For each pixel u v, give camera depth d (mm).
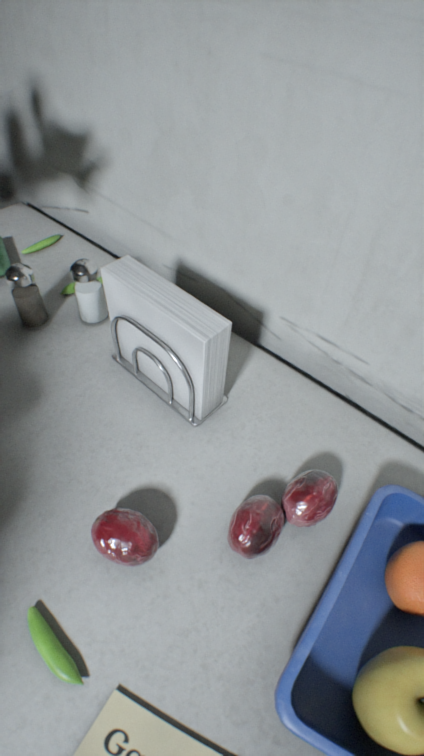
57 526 352
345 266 385
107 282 396
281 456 414
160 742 252
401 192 308
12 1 439
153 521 362
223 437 424
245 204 420
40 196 705
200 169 430
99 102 465
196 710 271
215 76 349
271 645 303
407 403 433
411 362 399
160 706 271
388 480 405
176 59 362
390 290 368
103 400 444
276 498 385
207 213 463
